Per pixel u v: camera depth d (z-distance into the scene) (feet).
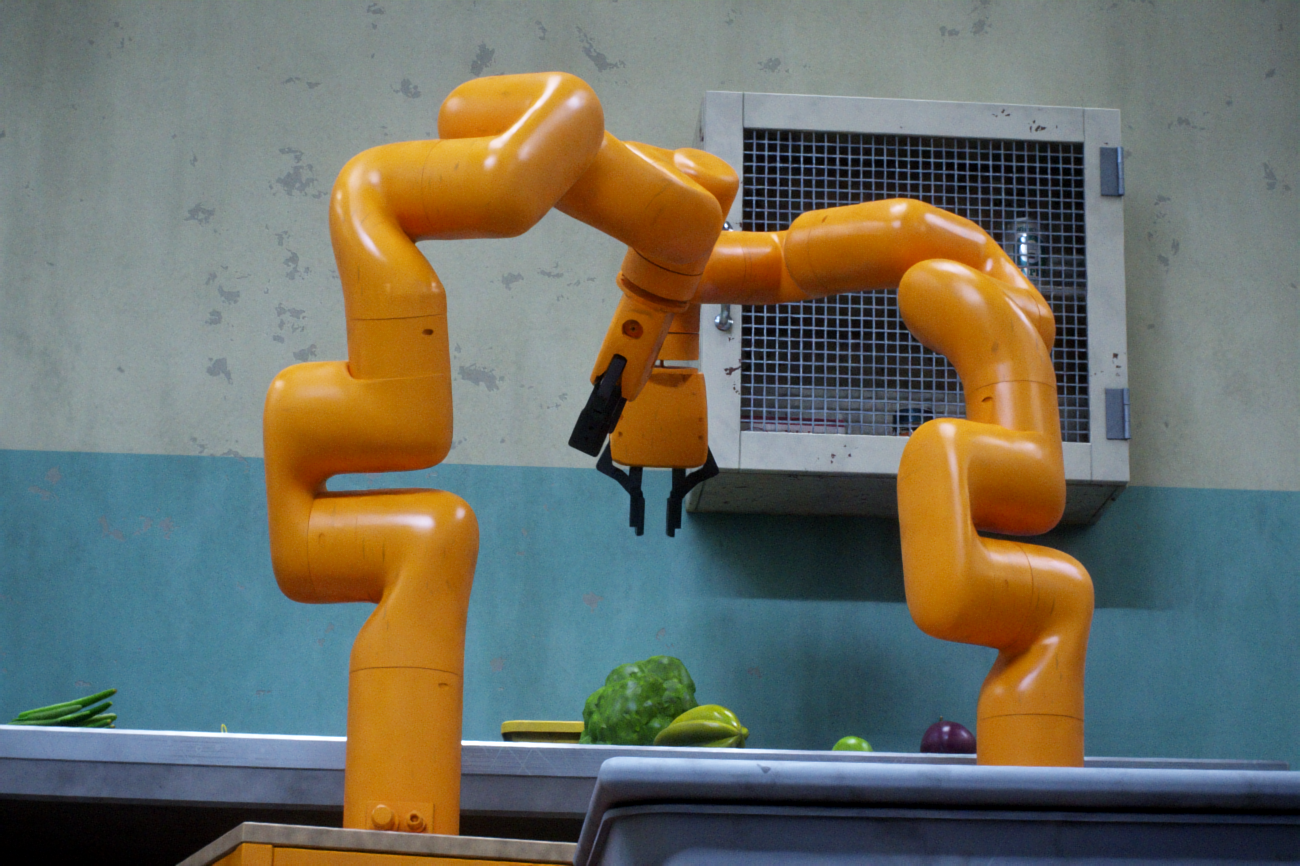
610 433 10.377
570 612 12.364
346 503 8.649
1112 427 11.934
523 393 12.571
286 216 12.701
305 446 8.595
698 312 10.731
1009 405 9.308
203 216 12.684
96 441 12.434
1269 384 12.741
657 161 9.671
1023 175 12.195
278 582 8.698
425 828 8.355
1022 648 9.132
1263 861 4.536
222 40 12.873
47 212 12.655
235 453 12.451
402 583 8.524
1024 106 12.243
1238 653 12.459
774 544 12.472
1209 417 12.693
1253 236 12.894
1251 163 12.973
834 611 12.418
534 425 12.541
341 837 7.800
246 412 12.494
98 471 12.405
